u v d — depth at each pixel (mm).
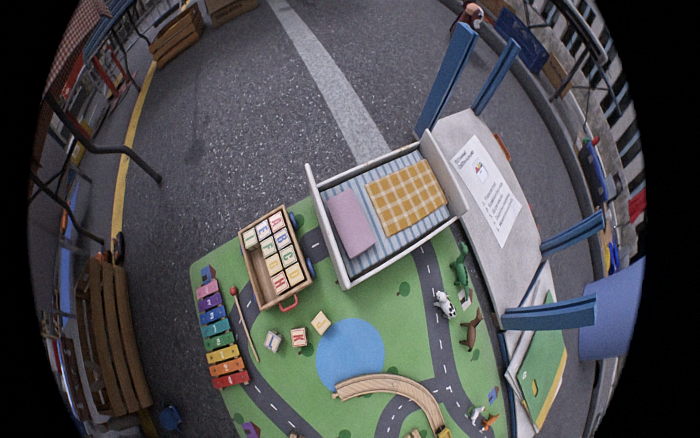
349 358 402
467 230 456
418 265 466
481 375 369
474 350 394
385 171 454
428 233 435
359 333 419
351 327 423
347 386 372
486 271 421
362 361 400
